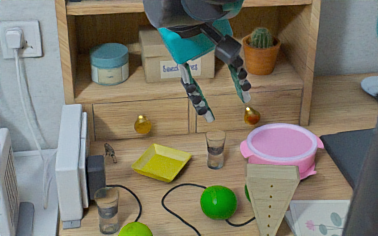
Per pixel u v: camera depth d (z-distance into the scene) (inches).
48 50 49.80
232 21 50.91
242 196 39.06
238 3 20.15
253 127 46.58
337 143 43.60
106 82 44.46
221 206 35.59
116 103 43.51
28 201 47.07
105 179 37.01
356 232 11.82
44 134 53.24
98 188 36.95
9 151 42.66
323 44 54.23
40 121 52.59
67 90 42.17
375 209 11.01
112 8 40.25
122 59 44.26
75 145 37.02
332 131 46.54
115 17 48.89
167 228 36.16
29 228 43.58
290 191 32.10
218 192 36.00
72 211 36.20
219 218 35.97
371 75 55.62
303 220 36.45
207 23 26.36
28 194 47.86
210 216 35.99
